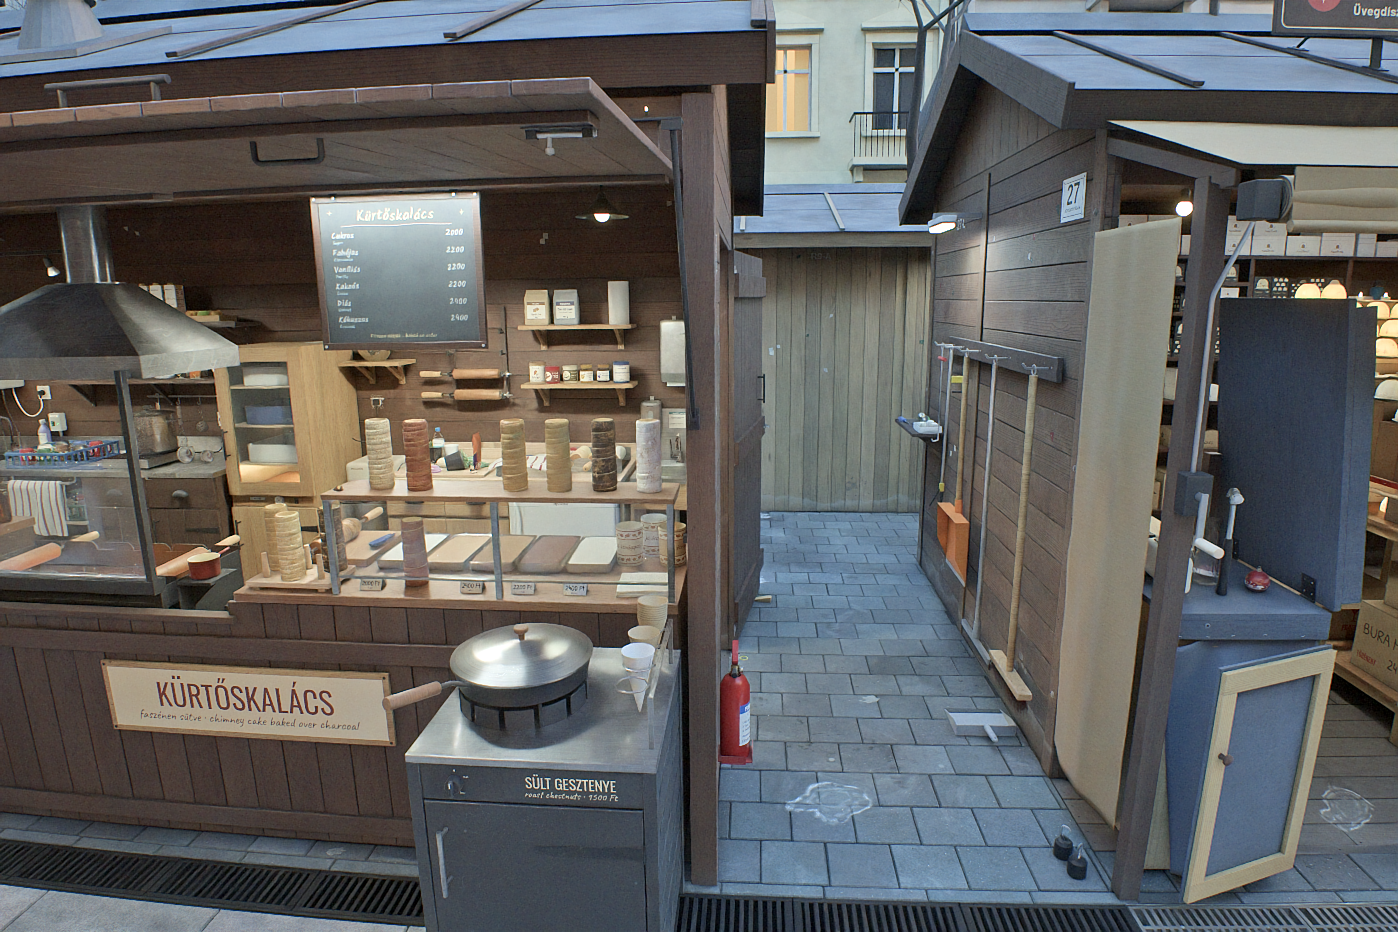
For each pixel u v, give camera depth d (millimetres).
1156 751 2120
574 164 1570
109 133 1002
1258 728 2052
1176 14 3388
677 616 2242
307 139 1032
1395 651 3024
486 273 4292
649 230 4182
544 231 4223
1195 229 1876
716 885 2329
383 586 2384
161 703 2420
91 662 2427
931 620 4264
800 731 3180
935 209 4686
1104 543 2338
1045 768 2848
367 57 1865
